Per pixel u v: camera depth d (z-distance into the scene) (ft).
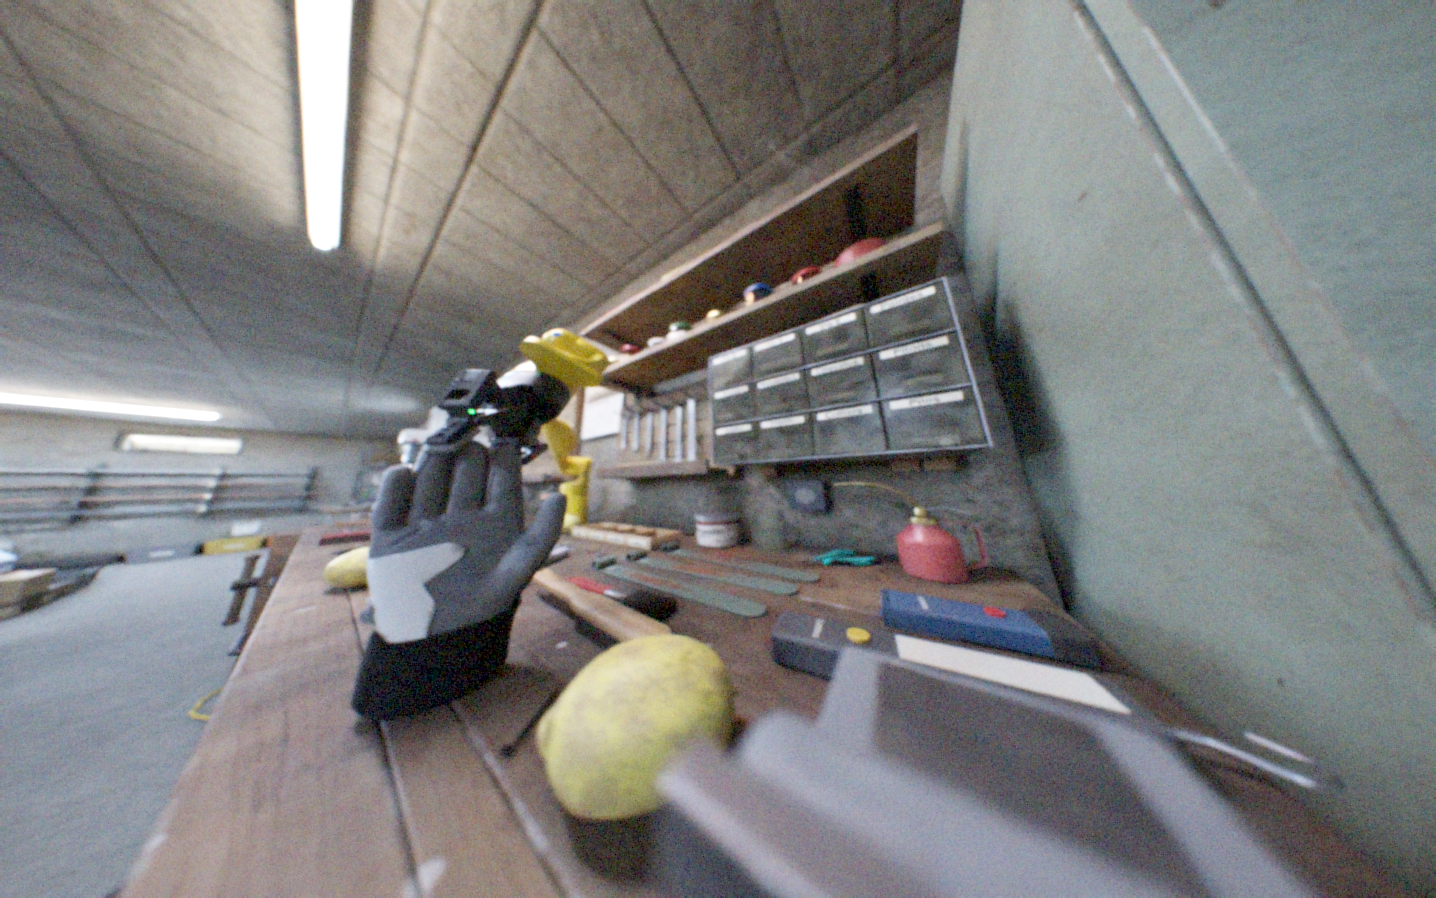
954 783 0.202
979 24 1.037
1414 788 0.382
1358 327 0.370
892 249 1.348
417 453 4.949
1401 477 0.353
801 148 2.423
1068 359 0.910
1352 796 0.444
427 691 0.570
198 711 3.233
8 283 3.746
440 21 1.722
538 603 1.077
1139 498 0.739
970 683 0.299
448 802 0.402
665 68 1.938
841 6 1.700
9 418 9.554
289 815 0.390
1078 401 0.902
